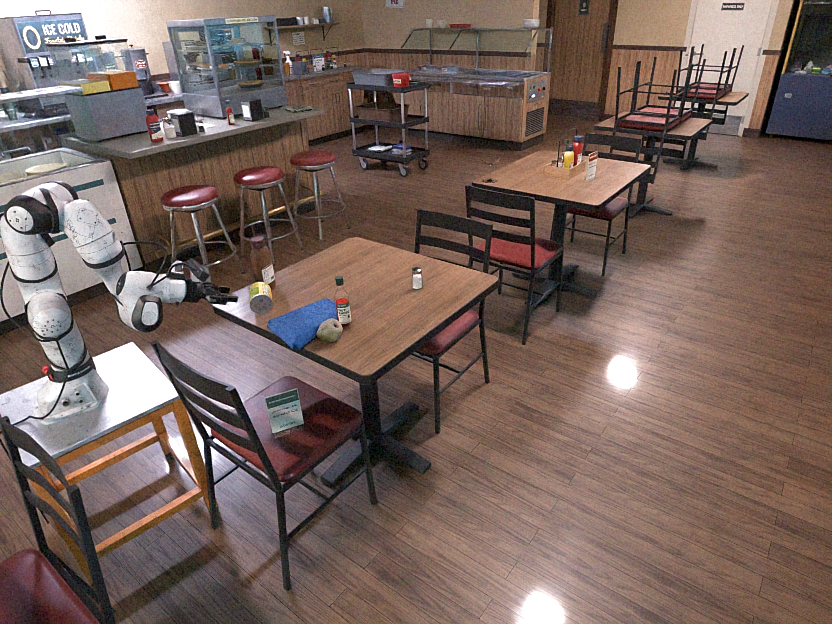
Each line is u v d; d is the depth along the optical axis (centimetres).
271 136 437.1
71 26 462.2
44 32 447.6
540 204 494.6
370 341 165.9
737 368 270.7
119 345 307.5
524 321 316.9
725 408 244.9
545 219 460.9
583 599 169.0
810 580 170.7
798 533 186.2
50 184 144.8
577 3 774.8
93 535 194.9
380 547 188.1
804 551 180.0
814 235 415.8
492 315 324.0
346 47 797.1
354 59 816.5
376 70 588.5
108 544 175.6
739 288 344.1
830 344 286.2
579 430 235.9
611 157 370.4
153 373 185.6
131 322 155.1
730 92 569.9
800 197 494.4
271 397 166.5
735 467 214.0
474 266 384.0
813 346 285.2
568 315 321.3
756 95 682.2
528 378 269.4
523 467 218.4
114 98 356.4
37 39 445.1
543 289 341.9
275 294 194.8
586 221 454.2
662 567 177.5
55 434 159.6
